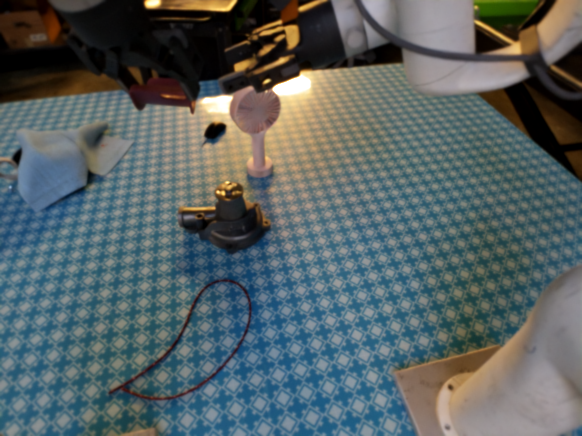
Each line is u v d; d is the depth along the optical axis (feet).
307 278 2.136
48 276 2.124
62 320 1.926
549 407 1.019
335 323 1.935
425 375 1.692
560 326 0.897
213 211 2.293
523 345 1.043
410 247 2.307
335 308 1.998
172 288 2.078
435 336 1.884
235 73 1.432
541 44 1.074
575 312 0.870
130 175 2.789
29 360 1.768
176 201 2.587
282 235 2.370
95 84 9.255
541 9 4.458
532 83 3.953
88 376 1.721
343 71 4.127
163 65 1.278
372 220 2.472
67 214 2.488
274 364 1.777
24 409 1.608
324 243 2.325
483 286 2.103
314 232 2.391
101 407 1.624
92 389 1.679
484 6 4.951
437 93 1.275
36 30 9.167
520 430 1.159
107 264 2.192
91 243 2.307
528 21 4.545
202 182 2.736
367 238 2.358
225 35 4.317
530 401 1.056
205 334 1.884
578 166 6.993
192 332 1.890
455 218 2.492
